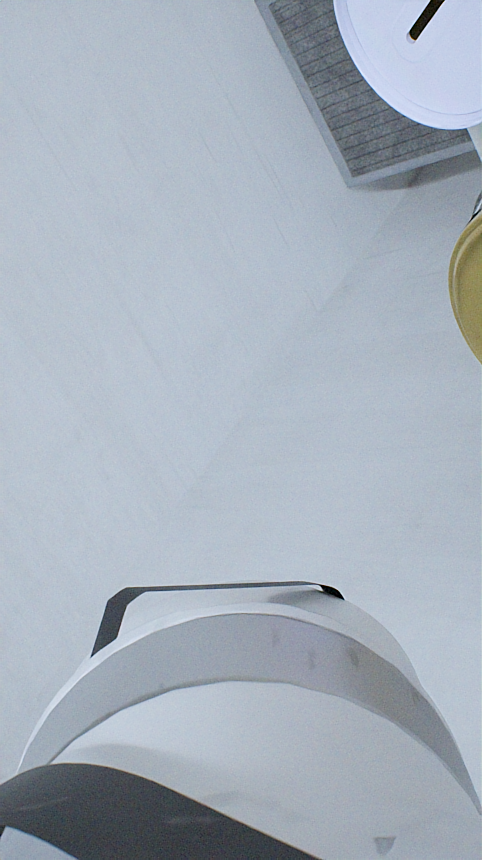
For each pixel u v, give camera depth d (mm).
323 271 1263
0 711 967
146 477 1085
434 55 395
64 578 1018
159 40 1116
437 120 409
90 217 1052
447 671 693
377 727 130
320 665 140
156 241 1104
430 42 392
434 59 396
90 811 105
